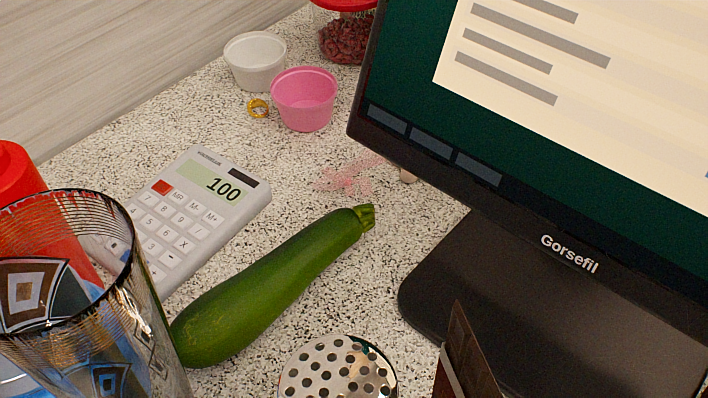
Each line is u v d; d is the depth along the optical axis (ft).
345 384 1.126
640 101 1.023
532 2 1.087
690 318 1.078
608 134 1.071
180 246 1.662
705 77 0.954
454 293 1.565
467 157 1.263
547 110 1.127
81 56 1.929
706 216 1.011
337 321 1.563
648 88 1.009
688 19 0.945
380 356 1.171
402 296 1.563
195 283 1.649
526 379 1.408
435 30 1.224
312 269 1.560
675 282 1.074
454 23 1.193
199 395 1.440
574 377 1.409
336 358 1.284
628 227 1.097
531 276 1.595
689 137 0.992
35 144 1.959
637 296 1.127
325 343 1.189
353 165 1.932
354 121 1.428
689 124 0.987
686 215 1.030
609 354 1.445
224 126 2.067
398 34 1.280
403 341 1.522
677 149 1.009
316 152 1.975
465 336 1.001
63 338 0.660
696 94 0.968
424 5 1.223
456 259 1.636
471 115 1.229
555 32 1.077
